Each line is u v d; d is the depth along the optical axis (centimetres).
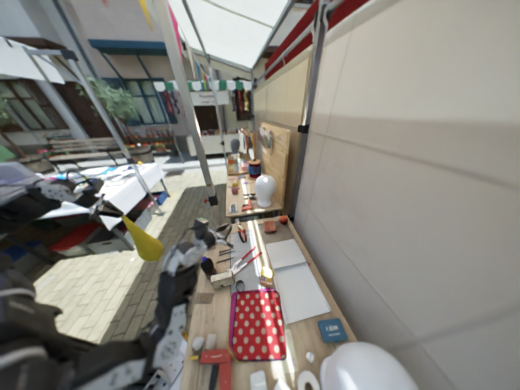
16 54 111.5
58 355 28.1
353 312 61.0
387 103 37.4
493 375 26.2
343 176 56.5
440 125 28.5
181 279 34.5
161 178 257.8
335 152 59.2
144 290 133.7
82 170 398.9
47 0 321.9
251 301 63.0
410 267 37.3
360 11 42.0
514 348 23.7
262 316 58.3
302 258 77.8
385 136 39.1
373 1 38.5
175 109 480.5
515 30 20.1
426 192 32.1
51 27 338.1
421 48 29.9
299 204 102.0
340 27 49.2
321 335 53.1
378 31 38.0
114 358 26.1
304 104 78.9
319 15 56.3
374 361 30.7
